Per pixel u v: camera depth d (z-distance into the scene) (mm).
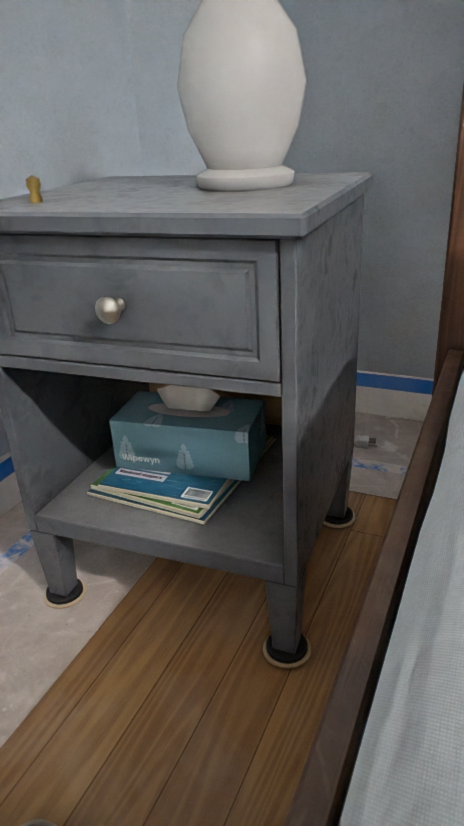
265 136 749
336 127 1330
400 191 1332
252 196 723
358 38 1243
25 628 959
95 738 785
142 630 946
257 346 679
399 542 533
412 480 619
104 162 1408
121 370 755
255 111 726
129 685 855
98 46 1335
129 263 691
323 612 961
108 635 940
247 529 872
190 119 765
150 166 1539
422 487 607
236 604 986
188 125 779
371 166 1334
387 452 1390
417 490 603
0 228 712
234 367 698
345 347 931
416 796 148
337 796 341
